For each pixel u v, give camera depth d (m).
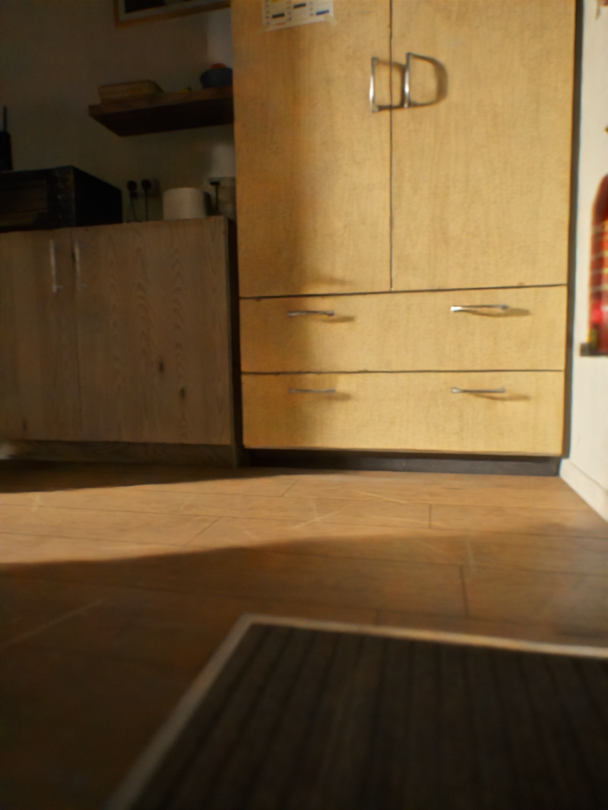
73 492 1.482
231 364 1.723
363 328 1.589
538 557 0.963
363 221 1.559
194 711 0.562
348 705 0.567
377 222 1.550
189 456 1.813
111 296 1.772
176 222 1.695
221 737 0.519
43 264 1.819
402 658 0.647
